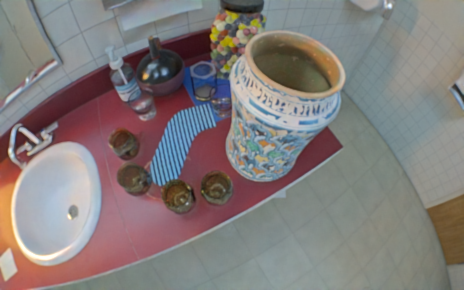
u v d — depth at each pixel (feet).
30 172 1.280
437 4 1.775
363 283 3.118
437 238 3.471
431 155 3.588
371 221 3.916
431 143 3.512
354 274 3.263
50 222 1.444
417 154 4.074
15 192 1.087
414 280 2.897
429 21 2.254
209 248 3.535
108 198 1.307
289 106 0.707
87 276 0.953
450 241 2.886
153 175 1.430
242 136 1.027
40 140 1.380
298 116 0.730
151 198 1.355
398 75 3.871
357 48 4.133
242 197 1.420
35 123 1.385
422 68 3.080
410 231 3.710
